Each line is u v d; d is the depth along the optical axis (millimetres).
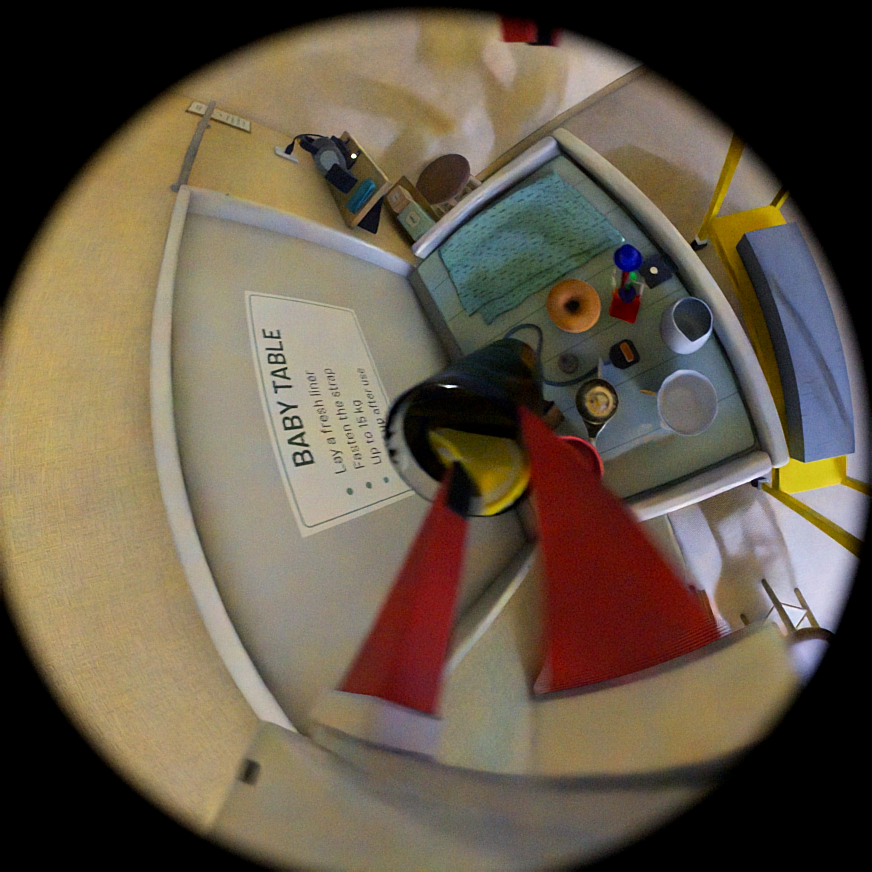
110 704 75
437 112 670
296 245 400
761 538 624
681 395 312
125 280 175
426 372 538
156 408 158
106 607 108
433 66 449
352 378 388
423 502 398
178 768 81
